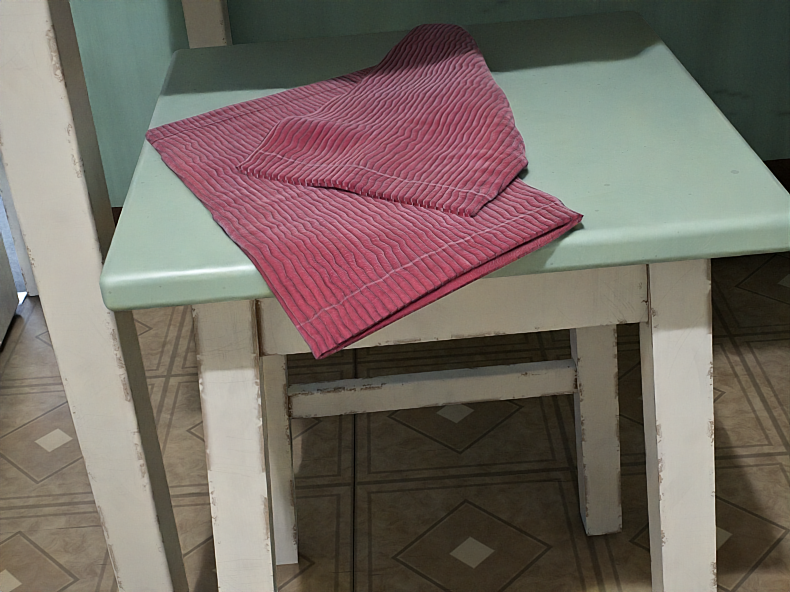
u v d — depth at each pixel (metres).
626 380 1.171
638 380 1.169
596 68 0.693
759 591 0.913
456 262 0.498
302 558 0.979
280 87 0.701
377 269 0.500
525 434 1.106
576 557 0.959
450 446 1.098
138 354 0.691
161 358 1.265
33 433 1.161
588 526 0.974
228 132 0.634
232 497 0.608
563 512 1.007
